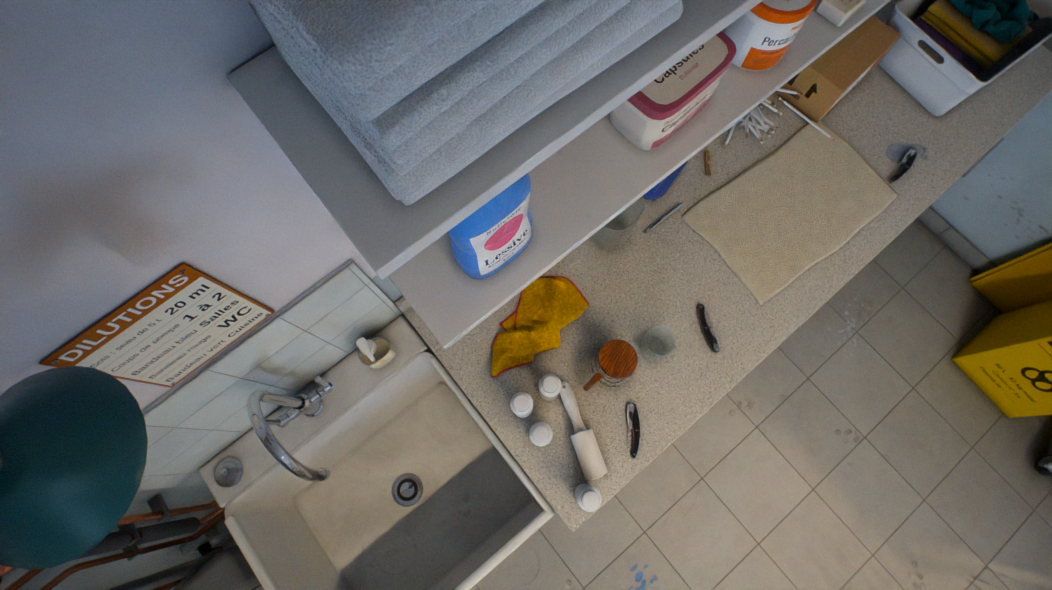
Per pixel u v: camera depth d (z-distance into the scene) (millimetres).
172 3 448
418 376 1447
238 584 1382
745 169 1434
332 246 912
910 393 2134
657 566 1965
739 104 927
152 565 1614
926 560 1951
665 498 2035
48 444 442
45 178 490
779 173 1424
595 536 1999
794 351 2193
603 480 1206
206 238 694
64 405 467
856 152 1439
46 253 551
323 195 488
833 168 1427
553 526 2012
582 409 1254
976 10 1389
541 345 1277
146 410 907
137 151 533
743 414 2122
